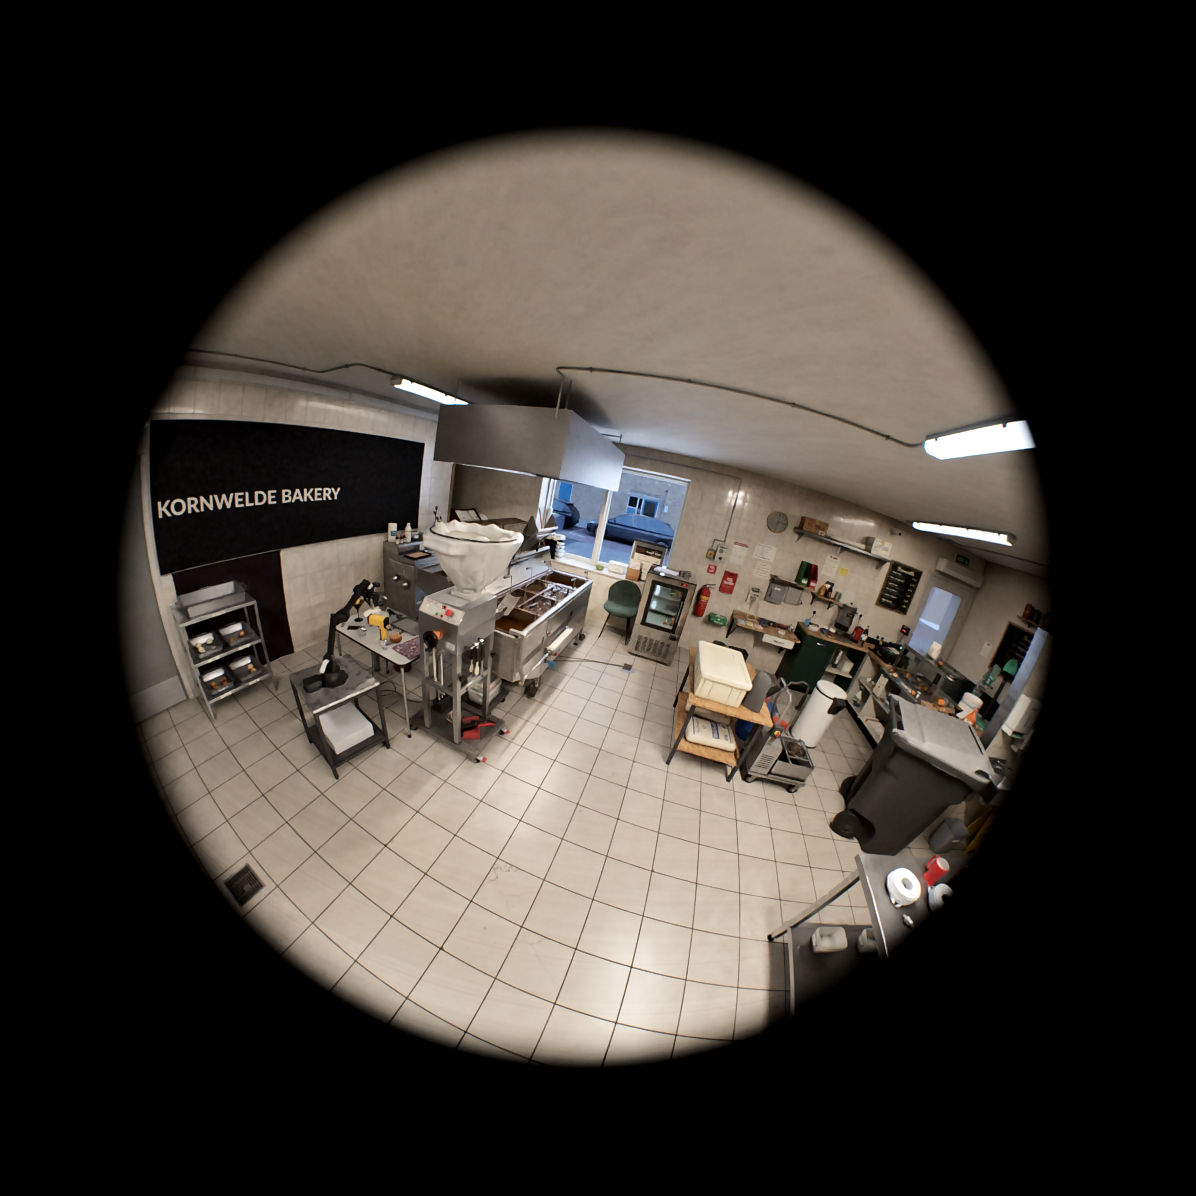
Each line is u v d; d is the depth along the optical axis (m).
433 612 1.852
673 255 0.605
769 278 0.580
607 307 0.957
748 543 4.090
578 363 1.591
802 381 1.099
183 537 1.420
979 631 2.830
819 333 0.730
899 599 3.509
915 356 0.583
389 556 3.570
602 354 1.412
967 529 1.936
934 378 0.618
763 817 2.008
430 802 1.743
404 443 3.353
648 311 0.932
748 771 2.305
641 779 2.291
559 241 0.617
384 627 2.082
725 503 4.051
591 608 5.085
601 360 1.493
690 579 3.919
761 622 4.144
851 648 3.887
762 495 3.864
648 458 4.184
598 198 0.441
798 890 1.411
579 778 2.212
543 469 2.059
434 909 1.140
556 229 0.567
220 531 1.716
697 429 2.503
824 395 1.139
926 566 3.270
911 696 2.430
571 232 0.575
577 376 1.817
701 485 4.088
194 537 1.510
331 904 0.959
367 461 2.960
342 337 1.274
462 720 2.384
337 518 2.829
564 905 1.317
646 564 4.739
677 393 1.758
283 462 2.090
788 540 3.900
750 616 4.318
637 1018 0.773
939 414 0.786
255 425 1.729
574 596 3.422
